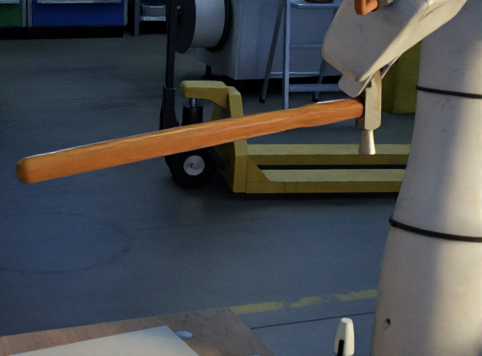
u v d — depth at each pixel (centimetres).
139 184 443.7
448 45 105.6
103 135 513.4
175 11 426.8
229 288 345.2
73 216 402.8
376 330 112.3
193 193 435.8
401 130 550.0
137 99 587.2
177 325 123.3
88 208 412.2
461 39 104.9
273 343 309.2
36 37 741.4
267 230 398.5
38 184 437.3
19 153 478.0
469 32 104.5
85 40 746.8
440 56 106.4
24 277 345.9
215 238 387.8
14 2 720.1
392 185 438.5
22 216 400.2
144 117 550.2
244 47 597.8
